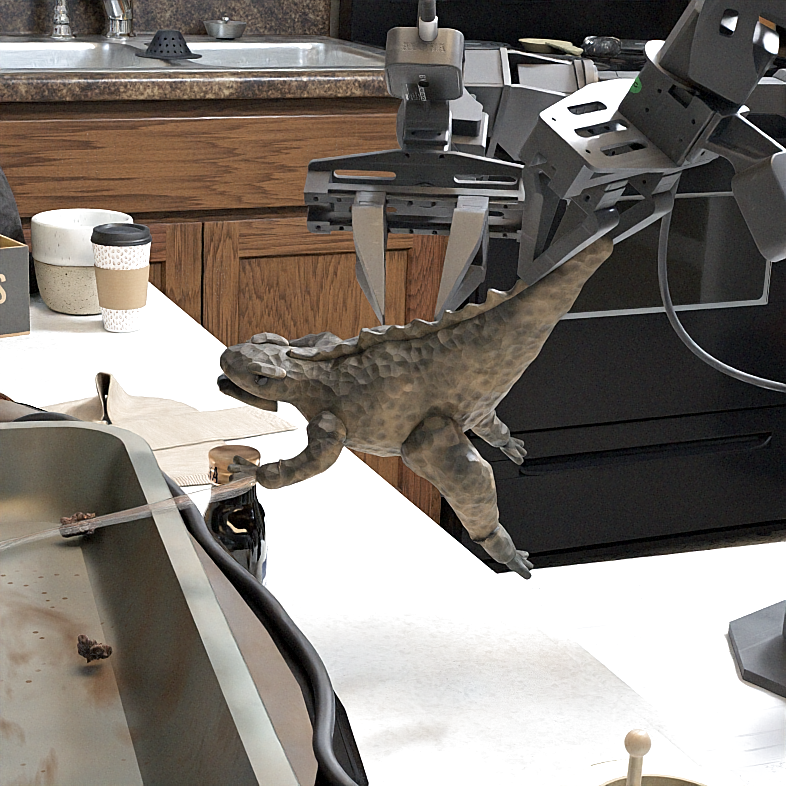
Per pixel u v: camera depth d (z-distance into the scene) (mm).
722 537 3320
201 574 579
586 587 1436
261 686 577
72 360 1720
